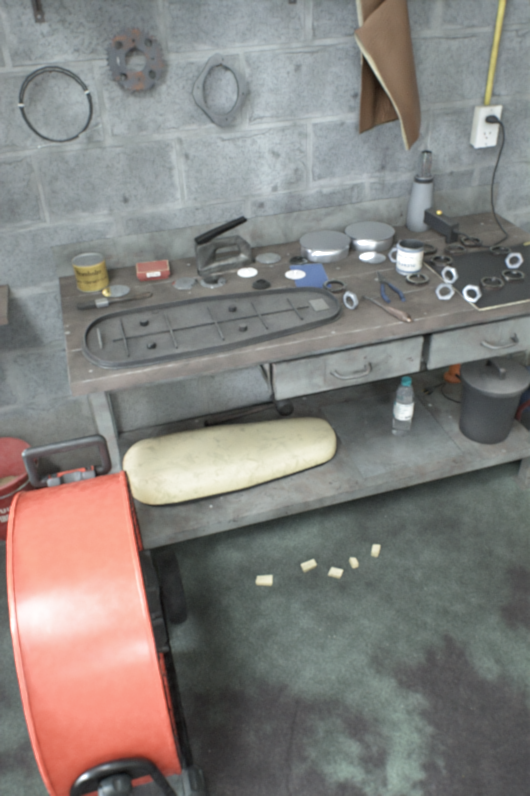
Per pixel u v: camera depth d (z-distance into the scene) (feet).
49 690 3.748
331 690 5.851
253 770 5.330
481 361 7.450
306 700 5.785
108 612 3.882
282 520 7.486
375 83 6.430
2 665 6.148
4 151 5.932
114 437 5.726
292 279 6.479
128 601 3.918
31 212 6.290
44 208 6.311
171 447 7.082
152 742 3.961
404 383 7.283
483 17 6.477
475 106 6.959
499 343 6.402
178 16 5.729
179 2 5.672
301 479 7.157
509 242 7.010
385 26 5.852
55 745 3.787
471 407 7.328
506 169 7.500
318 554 7.079
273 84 6.266
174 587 6.054
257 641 6.264
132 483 6.771
